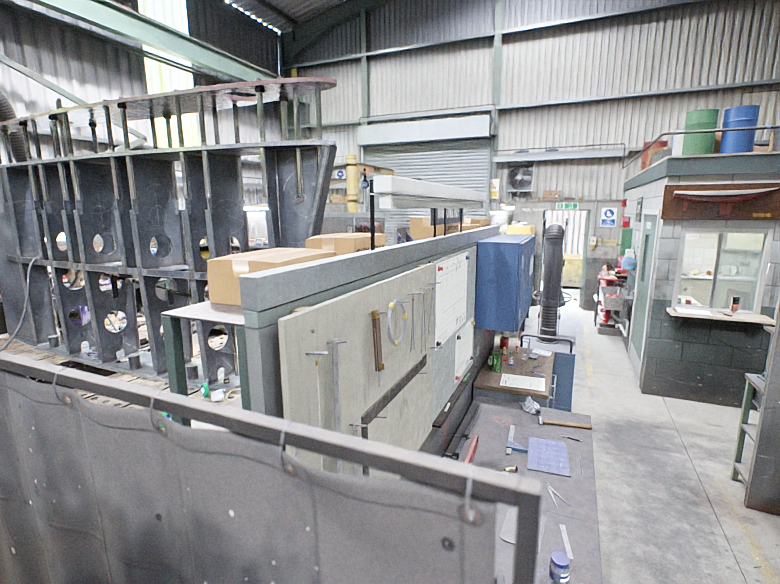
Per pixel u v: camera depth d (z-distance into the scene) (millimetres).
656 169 4820
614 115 8027
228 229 2882
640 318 5255
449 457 2123
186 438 675
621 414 4291
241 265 1042
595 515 1719
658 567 2459
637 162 8027
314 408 1010
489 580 520
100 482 812
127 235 3102
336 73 10147
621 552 2567
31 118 3264
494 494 478
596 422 4131
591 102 8159
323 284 1078
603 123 8143
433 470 504
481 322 2826
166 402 684
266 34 10236
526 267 2943
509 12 8446
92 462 822
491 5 8551
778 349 2706
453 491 517
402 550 576
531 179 8729
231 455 663
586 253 8593
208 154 2673
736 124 4147
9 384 912
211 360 3075
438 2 8949
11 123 3450
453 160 9136
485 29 8677
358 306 1182
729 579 2378
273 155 2603
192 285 2884
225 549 707
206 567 729
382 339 1354
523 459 2105
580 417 2527
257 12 9637
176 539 776
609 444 3744
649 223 5137
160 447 734
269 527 656
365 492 556
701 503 2992
